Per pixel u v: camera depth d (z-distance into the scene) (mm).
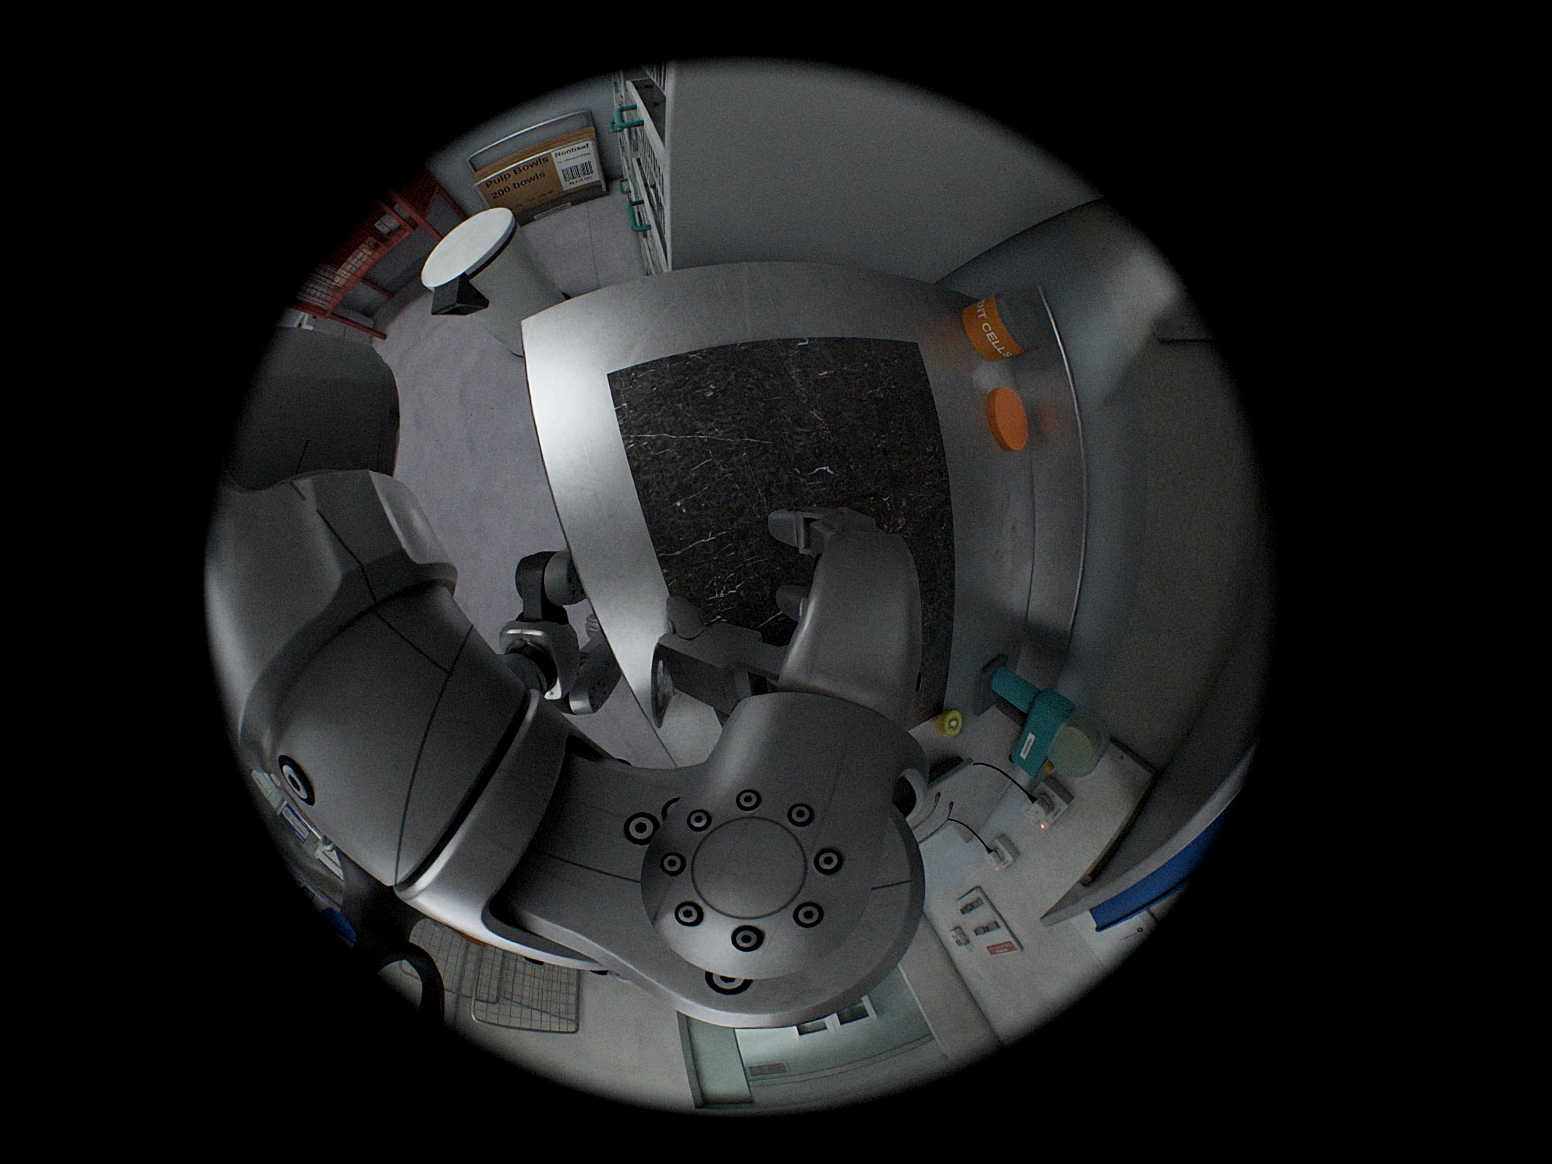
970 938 376
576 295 725
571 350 174
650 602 249
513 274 359
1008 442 250
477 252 212
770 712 58
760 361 205
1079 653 267
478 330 657
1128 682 172
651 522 230
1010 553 314
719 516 238
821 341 206
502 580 1019
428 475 805
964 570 303
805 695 59
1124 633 184
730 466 228
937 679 345
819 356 210
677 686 124
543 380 177
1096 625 233
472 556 960
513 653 338
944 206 93
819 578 93
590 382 187
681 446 217
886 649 69
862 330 206
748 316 191
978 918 374
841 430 233
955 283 237
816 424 229
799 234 187
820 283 186
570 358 176
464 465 846
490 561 986
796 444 231
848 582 85
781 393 216
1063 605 283
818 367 213
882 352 215
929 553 285
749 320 192
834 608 81
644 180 241
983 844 426
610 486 217
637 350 186
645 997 486
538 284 471
